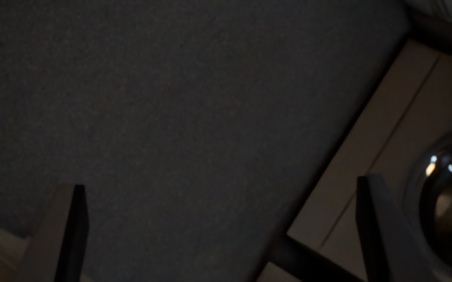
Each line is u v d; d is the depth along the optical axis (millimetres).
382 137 2633
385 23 2598
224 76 2131
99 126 1881
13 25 1604
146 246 2185
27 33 1635
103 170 1949
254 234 2547
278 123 2396
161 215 2177
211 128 2180
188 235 2301
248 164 2371
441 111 2595
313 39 2351
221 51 2082
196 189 2241
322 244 2600
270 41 2211
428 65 2653
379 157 2616
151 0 1839
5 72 1635
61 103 1772
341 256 2565
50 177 1836
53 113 1767
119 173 1994
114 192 2008
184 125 2096
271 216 2576
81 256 201
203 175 2238
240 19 2085
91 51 1773
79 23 1719
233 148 2287
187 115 2088
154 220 2164
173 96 2021
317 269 2947
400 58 2689
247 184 2408
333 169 2654
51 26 1670
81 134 1851
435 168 2513
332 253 2576
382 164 2606
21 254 1755
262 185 2468
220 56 2087
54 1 1650
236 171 2342
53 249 188
